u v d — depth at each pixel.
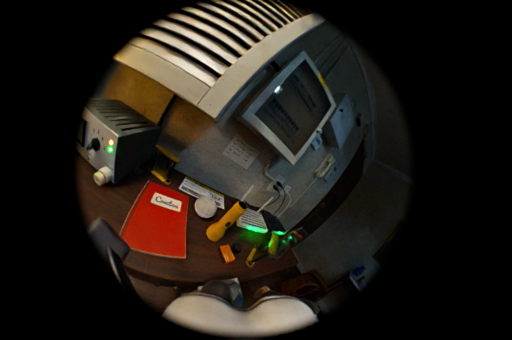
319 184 0.764
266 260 0.284
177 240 0.173
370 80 0.352
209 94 0.163
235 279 0.062
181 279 0.110
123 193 0.151
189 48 0.108
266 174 0.532
